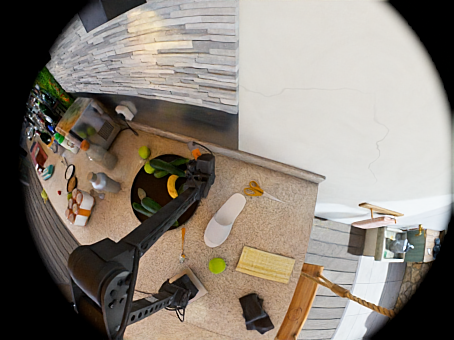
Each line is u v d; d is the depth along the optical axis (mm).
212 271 489
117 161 752
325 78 264
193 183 459
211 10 188
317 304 1056
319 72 258
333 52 207
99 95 602
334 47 198
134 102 580
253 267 535
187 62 312
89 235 554
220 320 433
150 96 475
